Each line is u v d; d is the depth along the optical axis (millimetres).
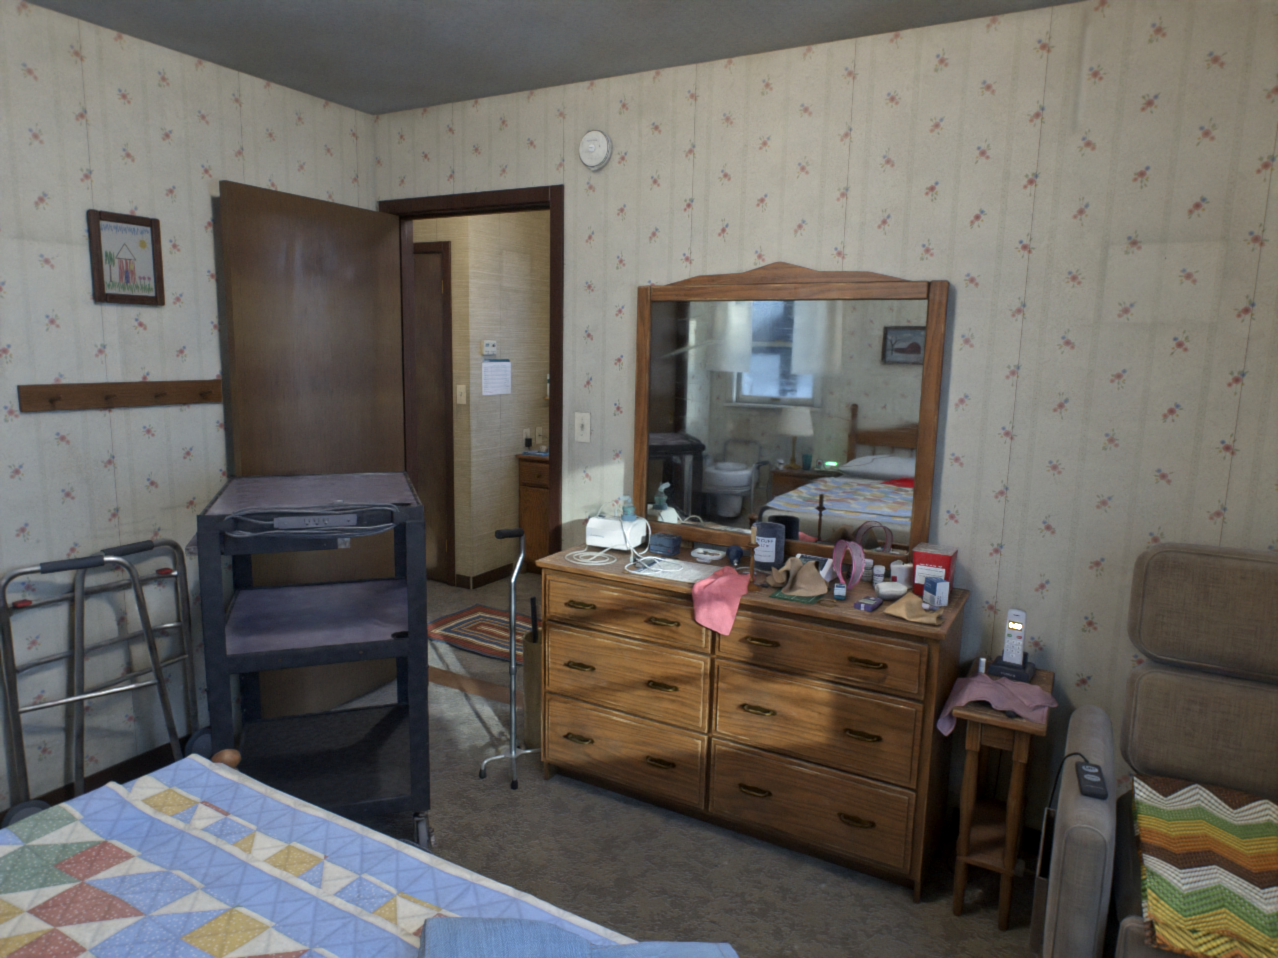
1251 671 1926
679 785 2581
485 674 3810
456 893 1315
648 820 2667
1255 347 2110
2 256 2362
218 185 2904
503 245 5054
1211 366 2160
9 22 2322
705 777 2542
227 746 2222
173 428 2848
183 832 1447
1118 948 1582
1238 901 1553
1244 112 2060
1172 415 2216
